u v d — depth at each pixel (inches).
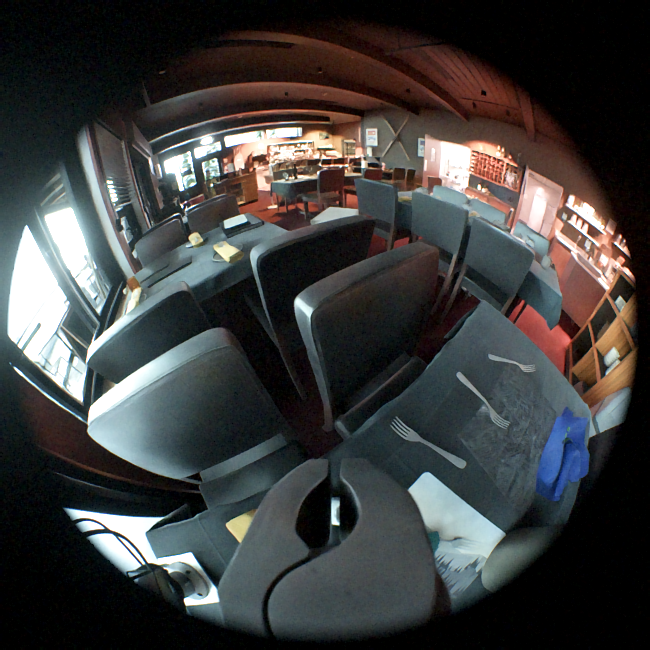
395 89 69.21
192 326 21.27
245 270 34.13
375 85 68.14
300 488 2.93
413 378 28.42
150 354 18.68
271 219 135.07
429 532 7.83
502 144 68.20
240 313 67.91
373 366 22.07
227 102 75.69
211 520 8.98
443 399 15.44
